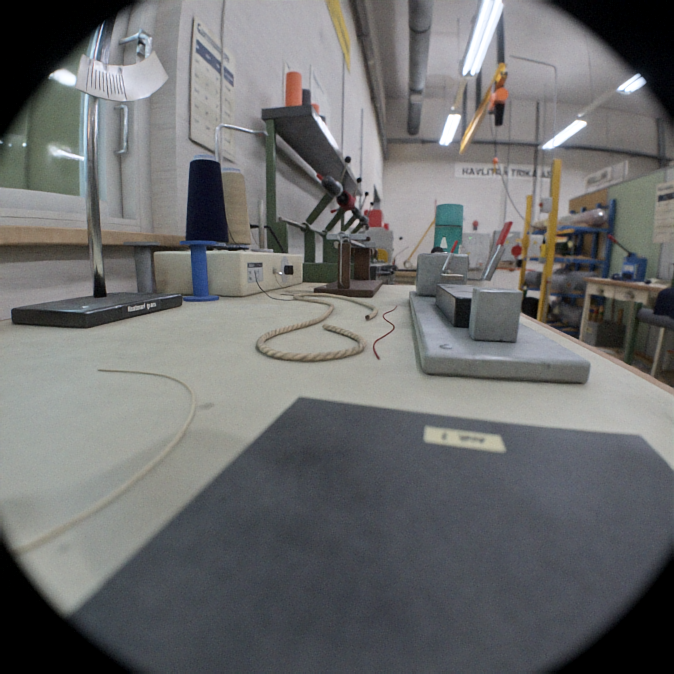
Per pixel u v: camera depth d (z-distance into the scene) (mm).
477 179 7512
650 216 3034
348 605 67
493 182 7467
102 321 363
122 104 680
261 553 80
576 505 95
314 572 75
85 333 322
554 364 205
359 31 3246
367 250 960
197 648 55
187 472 115
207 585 70
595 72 5247
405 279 2991
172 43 687
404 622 63
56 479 104
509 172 7354
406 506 98
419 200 7827
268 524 89
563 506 95
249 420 155
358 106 3452
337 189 1344
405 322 410
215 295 643
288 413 156
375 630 61
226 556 78
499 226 7643
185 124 763
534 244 7481
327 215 2327
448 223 783
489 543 83
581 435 137
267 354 255
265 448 127
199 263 569
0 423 136
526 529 87
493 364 211
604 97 3988
